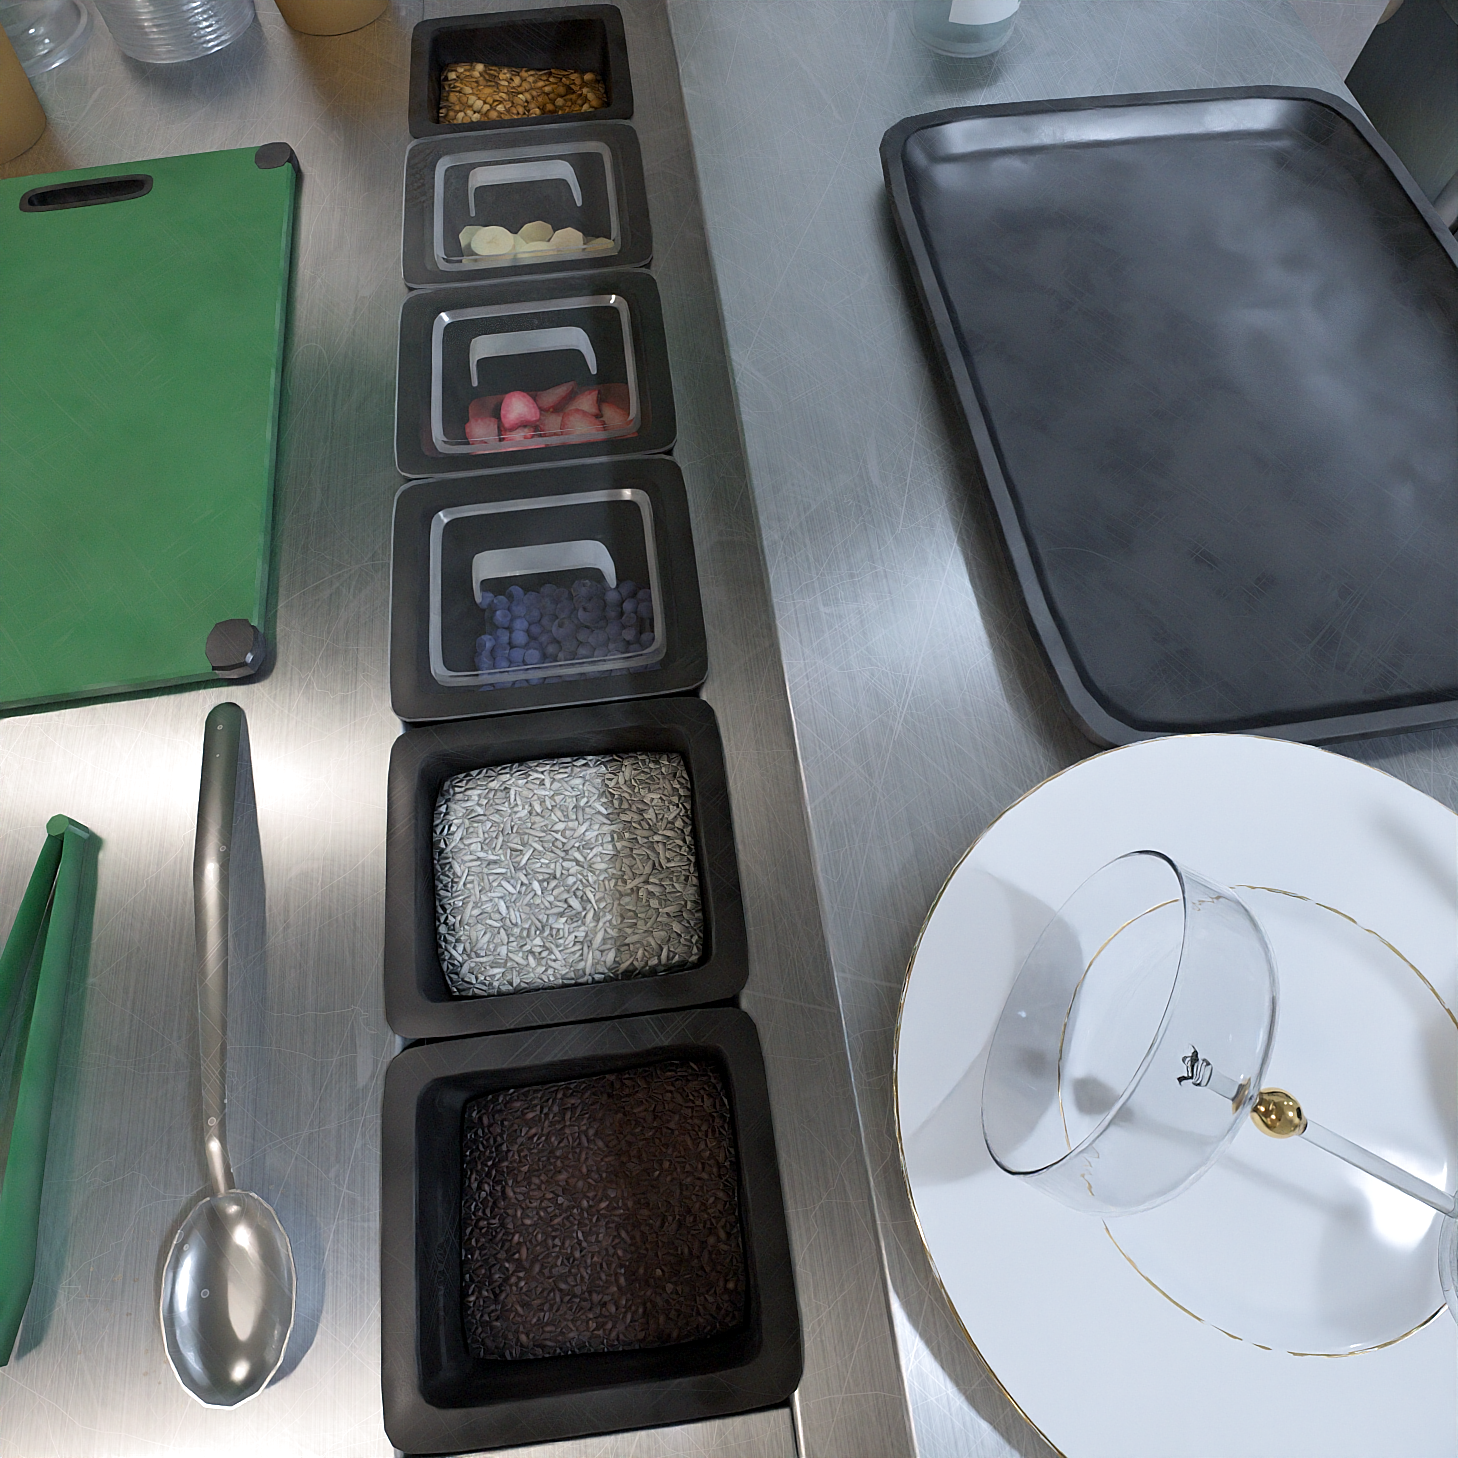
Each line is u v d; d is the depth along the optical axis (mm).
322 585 534
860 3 597
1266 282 489
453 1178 447
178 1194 405
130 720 500
